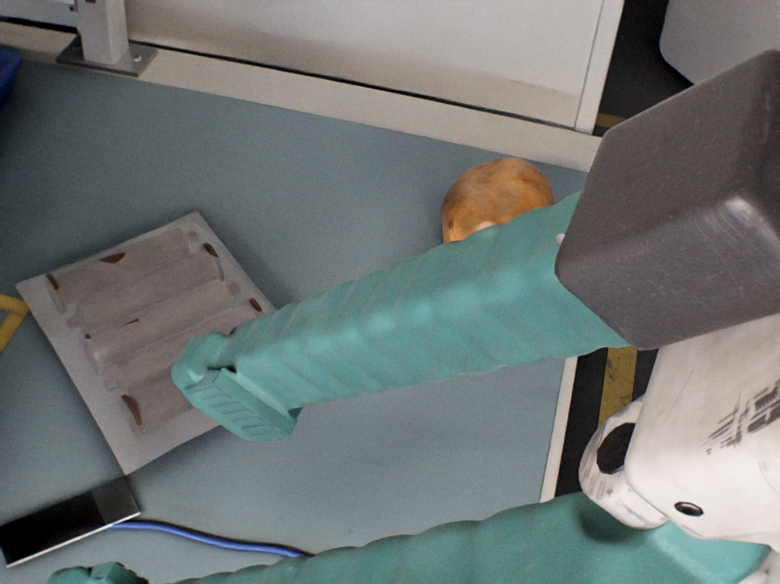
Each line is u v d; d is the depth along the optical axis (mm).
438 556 181
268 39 905
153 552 503
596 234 137
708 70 2227
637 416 154
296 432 566
